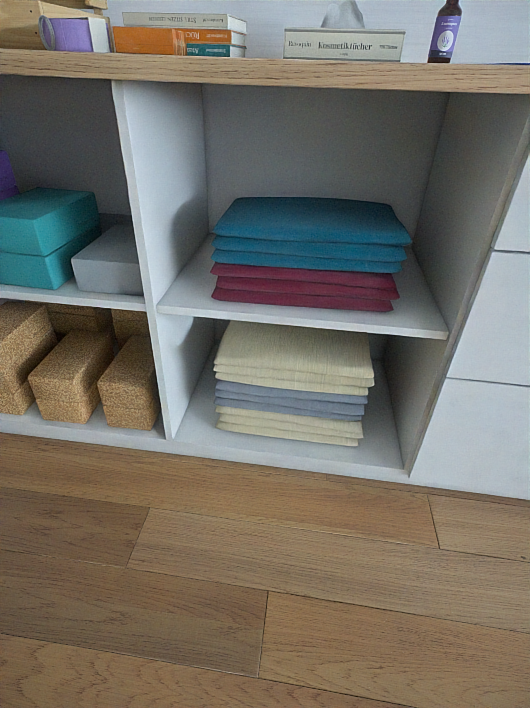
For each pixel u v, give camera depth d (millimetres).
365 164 1053
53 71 592
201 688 724
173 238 908
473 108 786
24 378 1113
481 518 1013
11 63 593
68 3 868
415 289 935
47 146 1137
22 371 1102
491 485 966
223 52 791
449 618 827
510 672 757
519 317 720
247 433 1080
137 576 877
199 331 1217
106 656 759
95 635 786
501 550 947
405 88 546
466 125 814
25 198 906
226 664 754
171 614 819
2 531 953
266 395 995
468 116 808
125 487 1058
